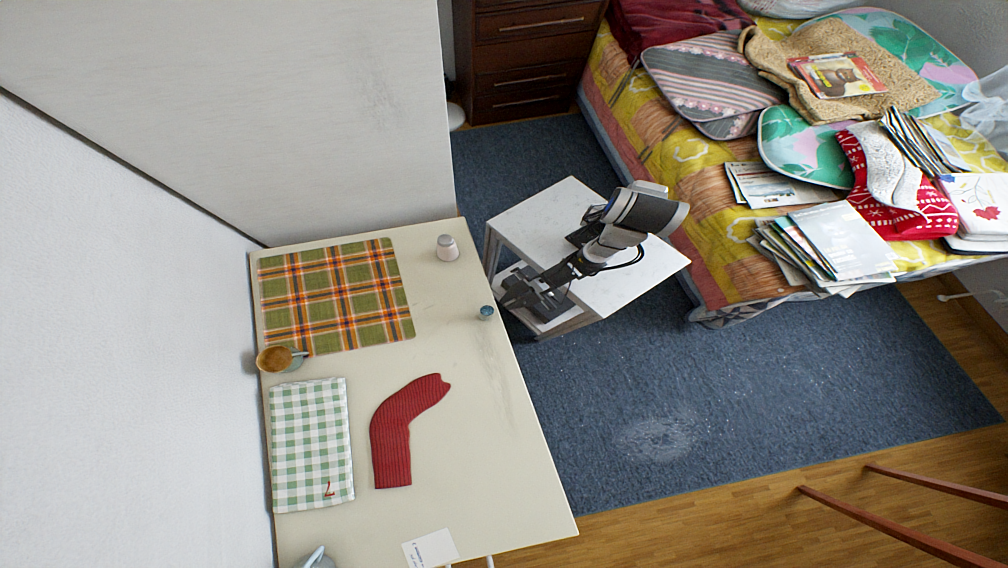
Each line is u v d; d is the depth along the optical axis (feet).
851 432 4.574
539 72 5.569
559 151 6.293
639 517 4.263
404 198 2.840
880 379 4.813
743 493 4.346
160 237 2.063
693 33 4.406
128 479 1.475
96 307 1.566
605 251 1.866
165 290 1.978
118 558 1.351
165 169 2.017
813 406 4.694
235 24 1.337
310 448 2.321
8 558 1.067
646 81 4.593
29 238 1.389
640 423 4.635
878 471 4.296
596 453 4.509
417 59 1.629
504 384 2.510
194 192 2.268
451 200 3.022
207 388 2.062
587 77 5.614
